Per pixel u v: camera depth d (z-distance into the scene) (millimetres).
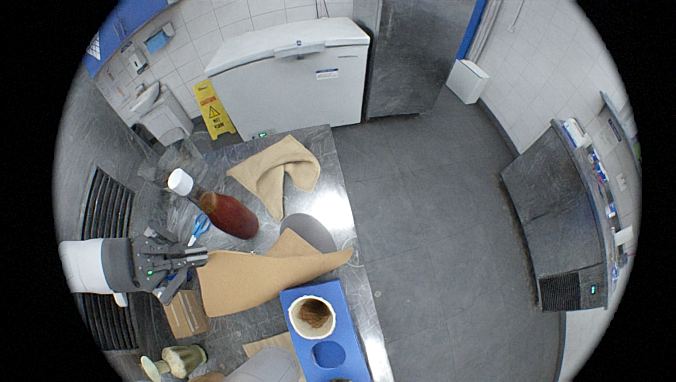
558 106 875
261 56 871
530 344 748
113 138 199
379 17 786
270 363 200
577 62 435
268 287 258
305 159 453
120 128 223
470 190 1447
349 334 225
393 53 1026
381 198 1398
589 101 484
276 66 971
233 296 249
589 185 483
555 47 598
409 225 1312
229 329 287
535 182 996
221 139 1632
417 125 1743
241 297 251
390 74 1190
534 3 485
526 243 1219
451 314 1018
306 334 200
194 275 331
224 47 951
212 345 259
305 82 1146
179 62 1024
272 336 287
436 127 1748
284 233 373
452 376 772
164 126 1377
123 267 94
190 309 256
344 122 1600
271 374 172
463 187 1458
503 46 1230
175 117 1369
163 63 923
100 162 159
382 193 1416
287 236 373
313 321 244
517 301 991
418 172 1505
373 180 1461
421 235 1280
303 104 1319
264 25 1102
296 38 906
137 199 284
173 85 1189
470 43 1606
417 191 1430
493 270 1140
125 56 539
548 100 973
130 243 128
